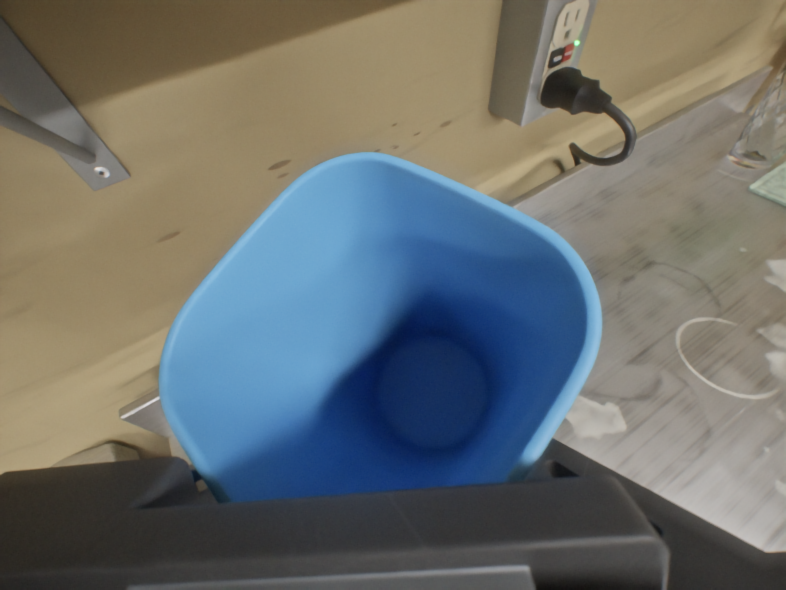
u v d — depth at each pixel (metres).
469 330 0.119
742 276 0.395
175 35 0.196
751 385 0.324
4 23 0.160
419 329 0.143
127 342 0.316
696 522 0.054
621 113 0.274
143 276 0.282
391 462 0.104
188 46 0.202
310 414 0.095
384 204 0.078
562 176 0.428
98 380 0.327
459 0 0.267
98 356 0.310
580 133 0.476
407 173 0.064
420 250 0.090
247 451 0.063
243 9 0.204
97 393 0.337
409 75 0.286
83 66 0.185
